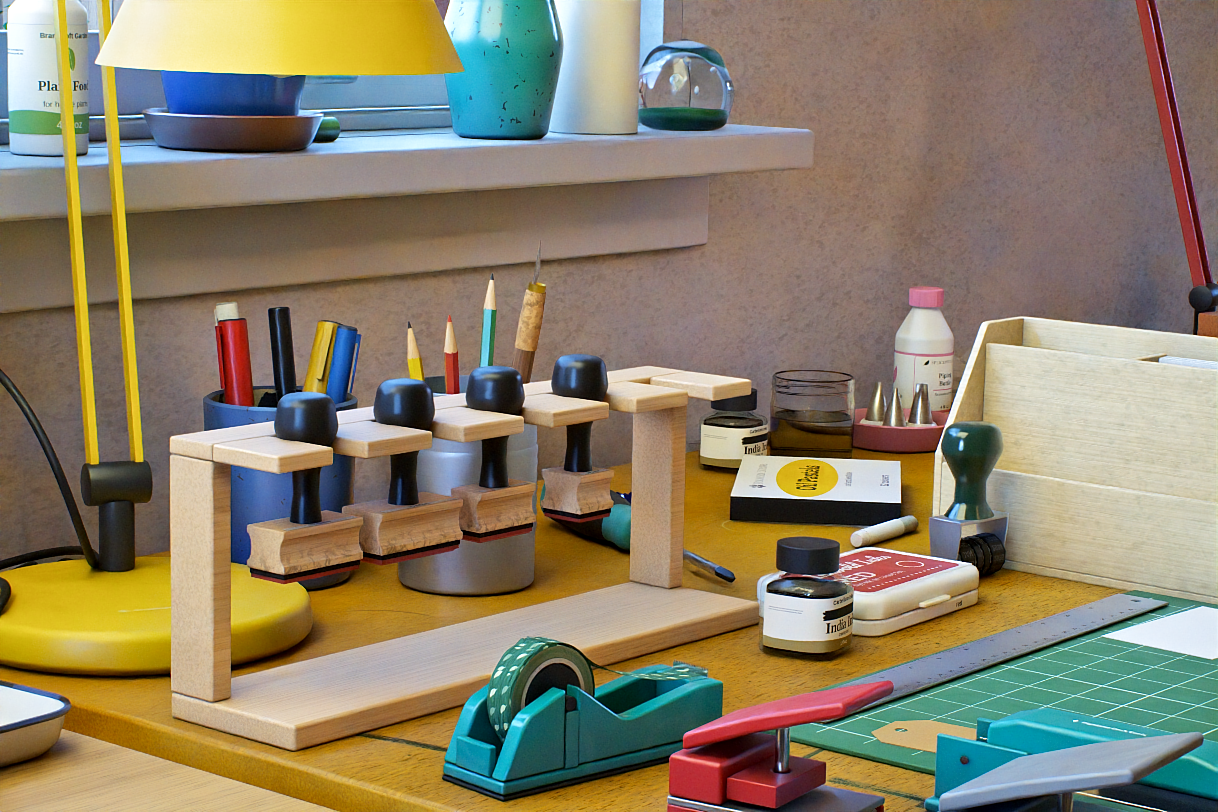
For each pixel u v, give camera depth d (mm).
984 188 2275
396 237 1721
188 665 1204
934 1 2184
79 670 1278
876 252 2163
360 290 1722
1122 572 1519
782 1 2028
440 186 1622
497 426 1257
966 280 2270
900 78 2160
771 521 1682
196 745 1189
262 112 1531
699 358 2002
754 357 2054
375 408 1242
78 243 1381
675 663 1201
